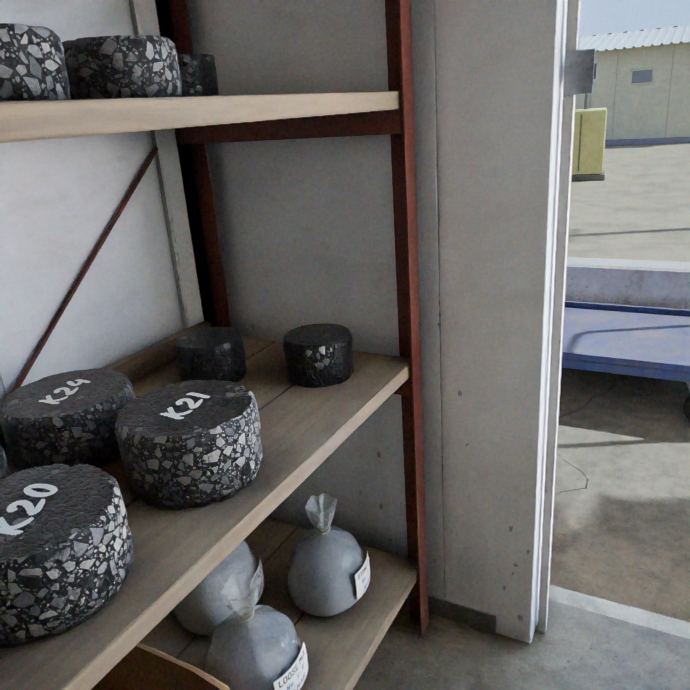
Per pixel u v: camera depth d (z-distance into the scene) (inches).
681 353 70.46
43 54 17.14
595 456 64.89
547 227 33.39
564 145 32.89
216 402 26.65
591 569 49.60
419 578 42.71
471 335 37.50
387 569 43.06
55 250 33.61
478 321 36.99
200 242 42.79
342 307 41.05
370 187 37.30
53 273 33.65
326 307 41.63
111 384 30.01
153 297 40.18
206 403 26.63
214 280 43.83
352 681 35.15
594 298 88.07
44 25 31.69
